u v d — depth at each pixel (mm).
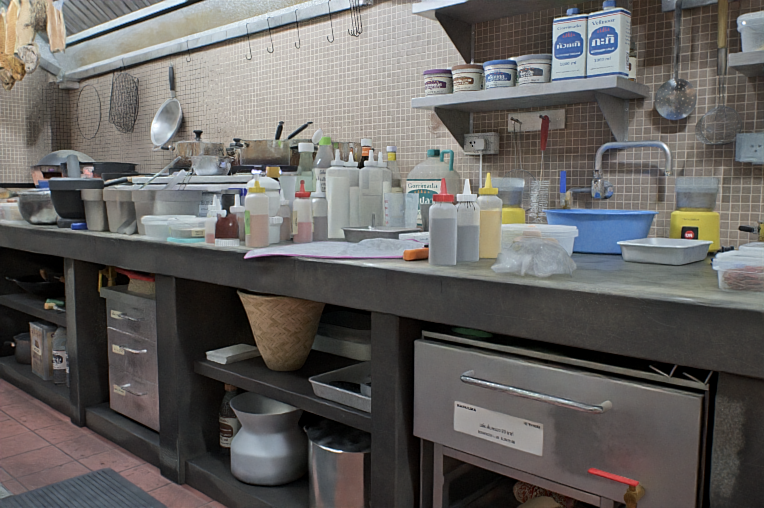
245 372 1910
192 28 3277
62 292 3145
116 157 3964
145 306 2198
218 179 2244
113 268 2501
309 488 1716
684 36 1756
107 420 2401
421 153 2387
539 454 1202
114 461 2221
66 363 2743
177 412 2020
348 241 1979
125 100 3754
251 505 1821
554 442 1180
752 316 900
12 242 2798
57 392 2715
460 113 2187
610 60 1683
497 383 1205
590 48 1721
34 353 2962
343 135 2649
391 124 2474
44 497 1943
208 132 3289
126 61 3744
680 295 1007
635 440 1079
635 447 1079
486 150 2158
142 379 2280
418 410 1392
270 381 1823
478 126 2215
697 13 1730
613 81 1656
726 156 1707
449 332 1388
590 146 1955
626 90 1709
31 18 3369
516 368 1223
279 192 2125
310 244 1829
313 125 2765
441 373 1343
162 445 2096
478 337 1342
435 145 2342
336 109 2666
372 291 1383
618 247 1632
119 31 3665
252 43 3004
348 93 2615
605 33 1688
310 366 1980
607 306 1039
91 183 2532
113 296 2352
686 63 1757
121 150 3916
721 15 1644
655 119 1823
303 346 1908
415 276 1302
